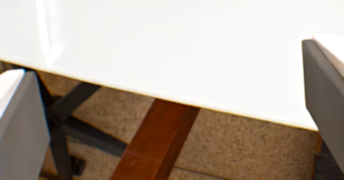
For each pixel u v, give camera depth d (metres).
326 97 0.085
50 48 0.365
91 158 1.628
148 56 0.349
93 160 1.630
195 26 0.330
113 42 0.350
